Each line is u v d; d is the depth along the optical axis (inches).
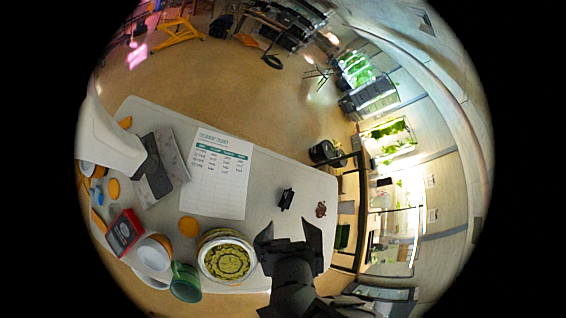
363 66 108.49
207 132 13.97
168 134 10.08
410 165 72.66
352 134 125.26
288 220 17.48
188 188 10.90
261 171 17.34
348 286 57.83
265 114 58.47
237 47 60.80
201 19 44.73
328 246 20.75
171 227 8.11
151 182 7.46
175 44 31.34
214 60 47.64
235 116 48.44
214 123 42.10
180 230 8.56
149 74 22.98
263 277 11.89
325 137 85.12
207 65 44.50
